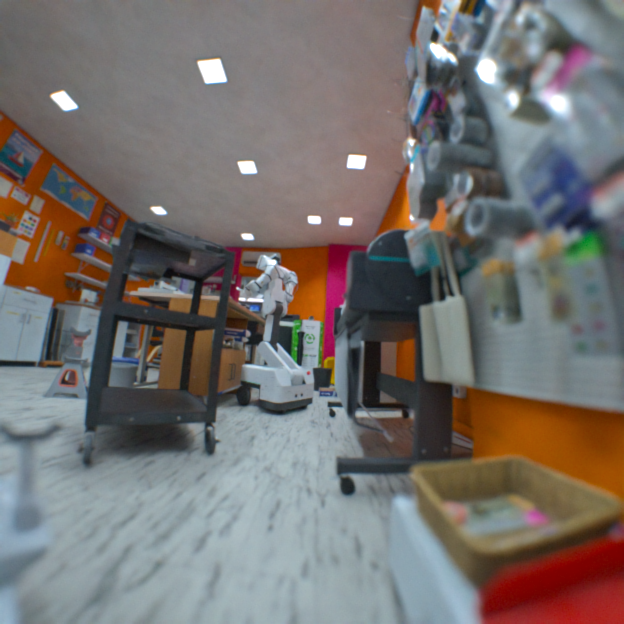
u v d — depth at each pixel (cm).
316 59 167.2
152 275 141.4
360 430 155.9
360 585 37.4
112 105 193.0
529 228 51.0
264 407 190.4
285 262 541.4
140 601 26.9
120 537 40.8
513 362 58.5
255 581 37.1
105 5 108.5
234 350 231.3
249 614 29.2
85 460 65.2
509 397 61.3
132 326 400.1
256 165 297.3
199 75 176.8
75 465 64.3
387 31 141.3
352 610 31.4
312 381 224.9
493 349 67.8
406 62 104.3
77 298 312.7
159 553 39.5
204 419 104.9
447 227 78.8
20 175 204.9
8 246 97.5
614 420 31.1
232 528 53.3
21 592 19.5
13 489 29.6
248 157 283.1
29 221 226.7
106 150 251.8
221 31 142.3
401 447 123.2
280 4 126.3
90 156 257.5
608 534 19.8
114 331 131.8
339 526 58.1
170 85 182.8
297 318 433.4
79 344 156.5
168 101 199.2
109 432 100.1
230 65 170.5
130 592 28.1
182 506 58.9
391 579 38.6
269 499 70.1
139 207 386.7
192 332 167.1
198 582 34.4
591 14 26.9
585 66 21.8
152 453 89.5
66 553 31.1
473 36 48.7
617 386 30.2
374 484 83.3
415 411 84.8
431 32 75.6
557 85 27.1
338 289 490.4
